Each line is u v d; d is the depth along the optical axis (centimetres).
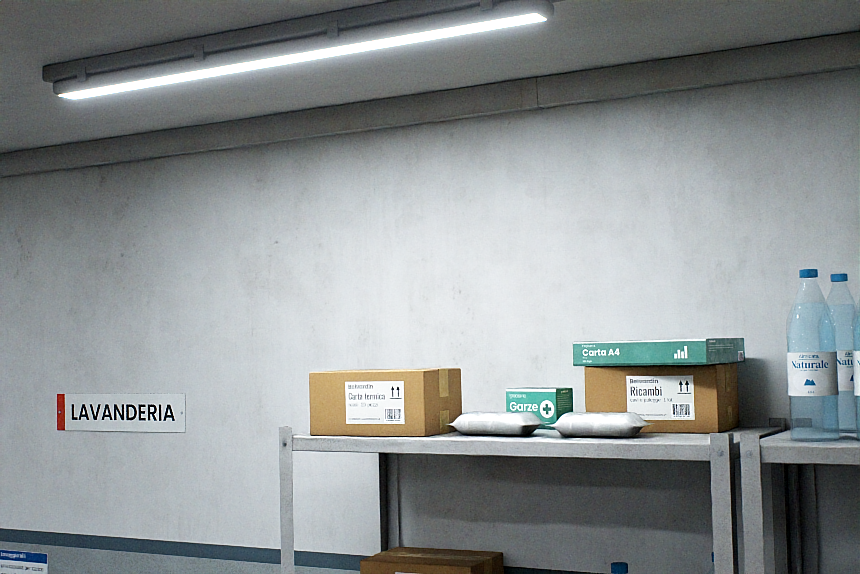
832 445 209.1
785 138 258.3
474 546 291.6
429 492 298.2
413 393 252.3
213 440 331.9
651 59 269.0
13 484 369.5
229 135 327.6
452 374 264.9
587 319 279.2
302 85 286.8
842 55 249.2
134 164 349.5
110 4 216.6
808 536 252.1
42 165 362.3
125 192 350.9
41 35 236.4
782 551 254.6
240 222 329.8
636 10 228.9
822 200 254.1
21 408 368.9
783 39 253.8
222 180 333.4
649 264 272.3
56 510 360.3
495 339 290.6
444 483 296.2
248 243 328.2
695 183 267.7
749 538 213.7
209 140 331.0
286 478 263.3
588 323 279.0
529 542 284.5
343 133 312.9
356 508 308.4
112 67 250.7
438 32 215.9
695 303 266.8
